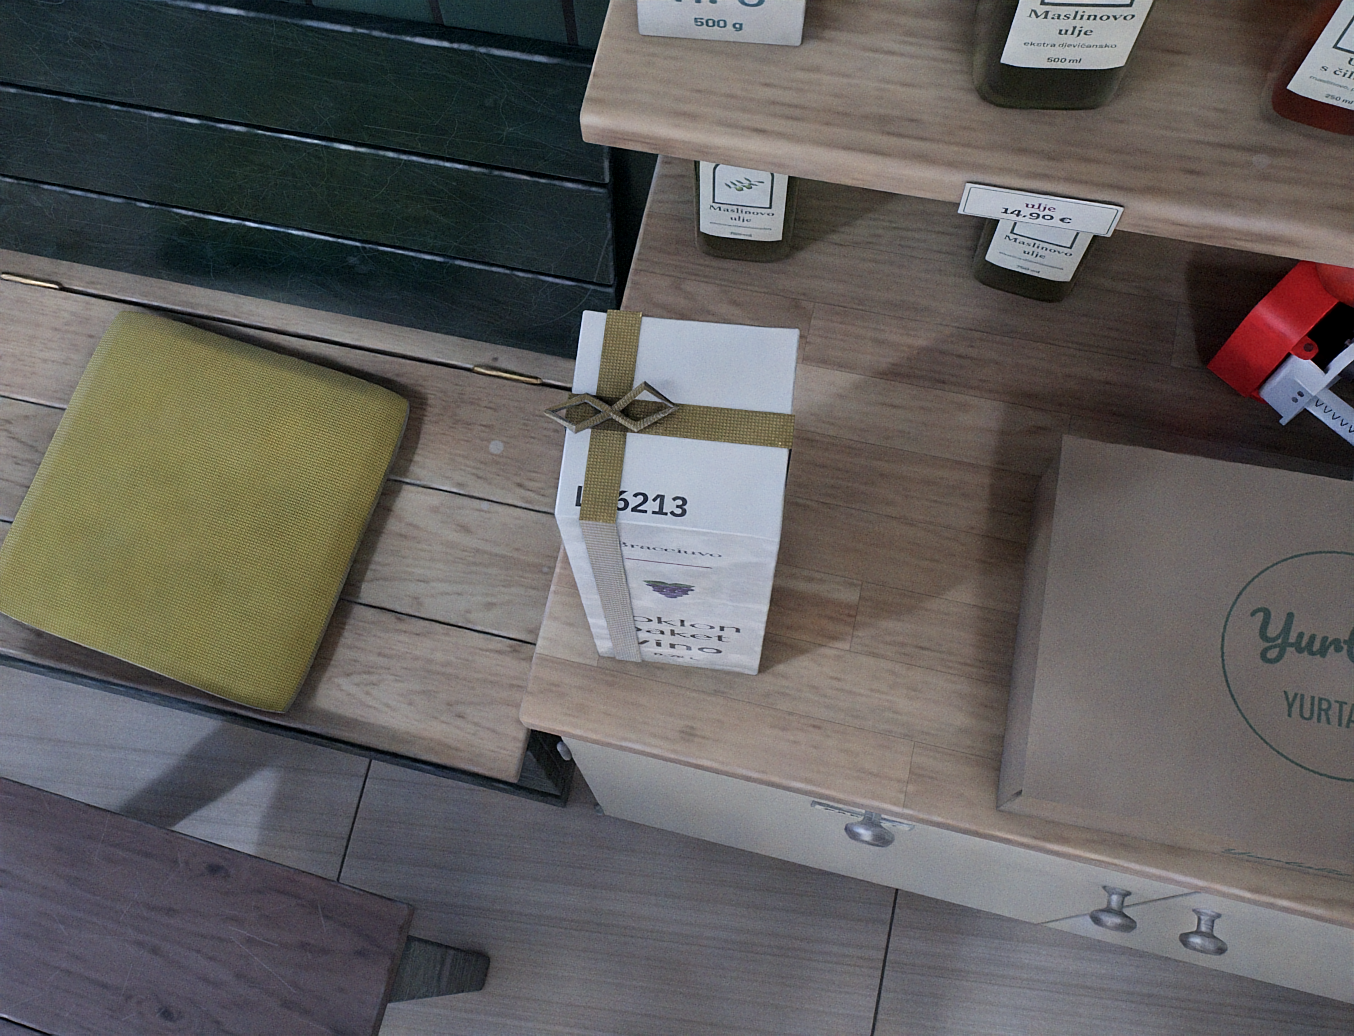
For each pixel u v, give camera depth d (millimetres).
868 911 1736
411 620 1449
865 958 1720
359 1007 1056
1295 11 662
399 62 1162
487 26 1124
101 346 1551
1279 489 880
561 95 1145
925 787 950
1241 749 838
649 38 698
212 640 1423
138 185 1432
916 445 1021
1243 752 837
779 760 967
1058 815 907
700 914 1758
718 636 894
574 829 1806
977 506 1002
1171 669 856
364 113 1233
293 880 1090
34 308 1610
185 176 1395
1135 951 1687
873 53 681
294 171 1338
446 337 1539
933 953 1713
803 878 1756
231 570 1443
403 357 1550
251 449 1477
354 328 1555
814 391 1042
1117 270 1042
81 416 1517
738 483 700
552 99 1152
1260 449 991
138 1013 1074
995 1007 1688
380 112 1226
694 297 1076
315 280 1503
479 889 1799
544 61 1116
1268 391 972
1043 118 661
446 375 1525
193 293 1592
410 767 1828
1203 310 1025
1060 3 589
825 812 1202
